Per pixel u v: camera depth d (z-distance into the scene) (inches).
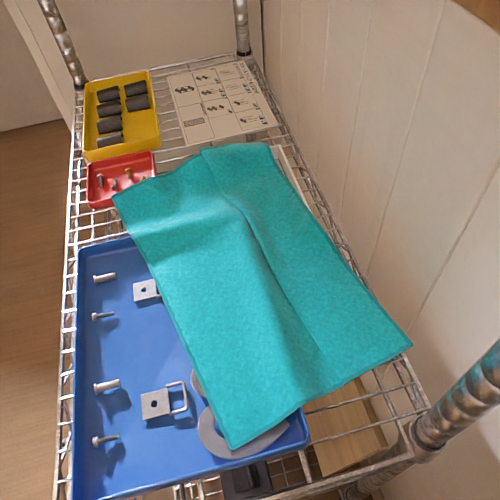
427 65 12.61
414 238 15.91
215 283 17.34
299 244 18.64
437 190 13.60
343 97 19.53
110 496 12.30
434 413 11.67
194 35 30.79
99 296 17.75
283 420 13.80
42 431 36.63
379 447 24.97
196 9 29.39
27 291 46.35
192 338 15.85
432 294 15.55
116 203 20.73
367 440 25.88
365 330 15.84
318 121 23.97
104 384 14.92
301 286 17.25
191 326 16.18
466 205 12.26
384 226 18.36
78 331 16.10
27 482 34.17
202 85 27.82
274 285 17.01
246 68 28.77
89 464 13.60
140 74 28.05
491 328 12.42
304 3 21.63
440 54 11.76
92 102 27.41
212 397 14.40
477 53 10.33
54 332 42.84
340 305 16.59
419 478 21.26
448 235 13.58
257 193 20.91
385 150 16.58
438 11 11.40
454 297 14.09
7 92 61.45
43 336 42.64
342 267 17.74
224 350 15.45
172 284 17.51
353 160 20.11
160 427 14.20
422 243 15.40
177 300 16.98
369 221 19.91
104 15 28.19
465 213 12.40
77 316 16.38
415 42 12.81
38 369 40.38
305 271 17.73
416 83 13.32
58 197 55.67
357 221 21.49
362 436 26.29
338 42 18.59
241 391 14.45
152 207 20.86
